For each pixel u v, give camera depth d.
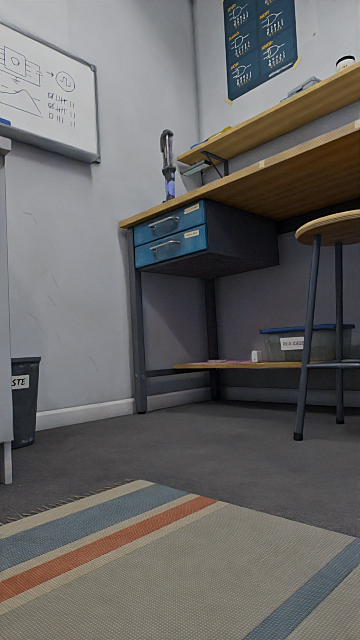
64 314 1.743
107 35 2.015
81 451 1.228
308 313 1.241
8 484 0.944
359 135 1.191
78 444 1.326
